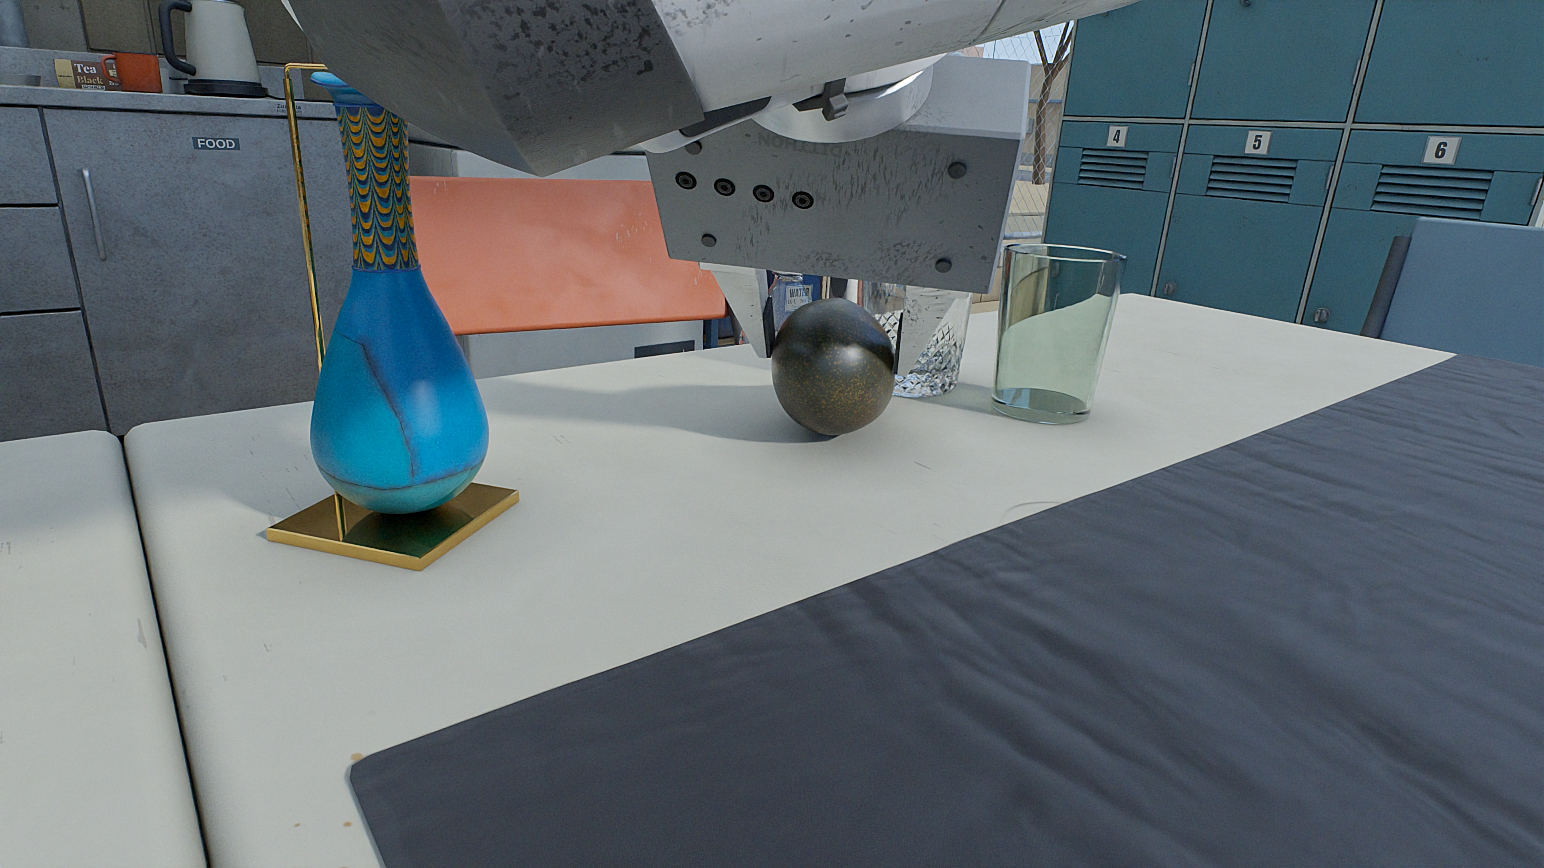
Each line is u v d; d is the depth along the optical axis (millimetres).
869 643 266
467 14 113
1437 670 268
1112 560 327
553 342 2601
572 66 125
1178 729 234
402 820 190
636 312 1037
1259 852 194
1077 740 228
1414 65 1837
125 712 221
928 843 192
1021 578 310
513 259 964
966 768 215
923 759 218
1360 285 1981
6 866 175
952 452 434
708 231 347
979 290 341
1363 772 221
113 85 2167
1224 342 718
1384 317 1130
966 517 360
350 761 208
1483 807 211
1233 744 229
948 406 508
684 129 240
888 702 239
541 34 119
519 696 235
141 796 195
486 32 116
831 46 142
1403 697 253
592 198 1001
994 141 284
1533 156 1712
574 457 402
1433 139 1831
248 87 2111
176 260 1961
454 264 935
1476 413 548
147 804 193
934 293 365
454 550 311
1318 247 2036
